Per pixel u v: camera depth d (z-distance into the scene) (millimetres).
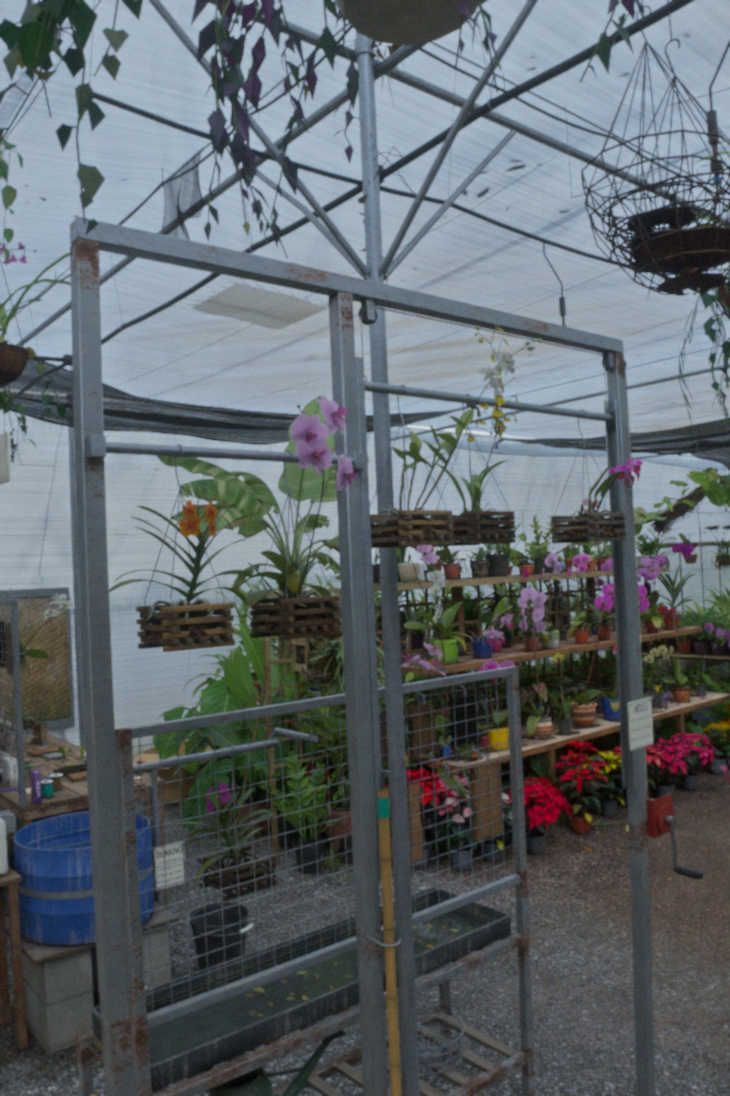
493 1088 2896
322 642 5372
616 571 2672
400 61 2307
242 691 5719
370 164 2322
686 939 3980
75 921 3285
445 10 1005
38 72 709
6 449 5041
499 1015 3388
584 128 2876
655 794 6477
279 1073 2424
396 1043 1887
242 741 6106
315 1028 2265
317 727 5427
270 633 1856
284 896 4786
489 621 6539
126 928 1957
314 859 5132
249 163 1149
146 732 1999
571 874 4917
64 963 3275
